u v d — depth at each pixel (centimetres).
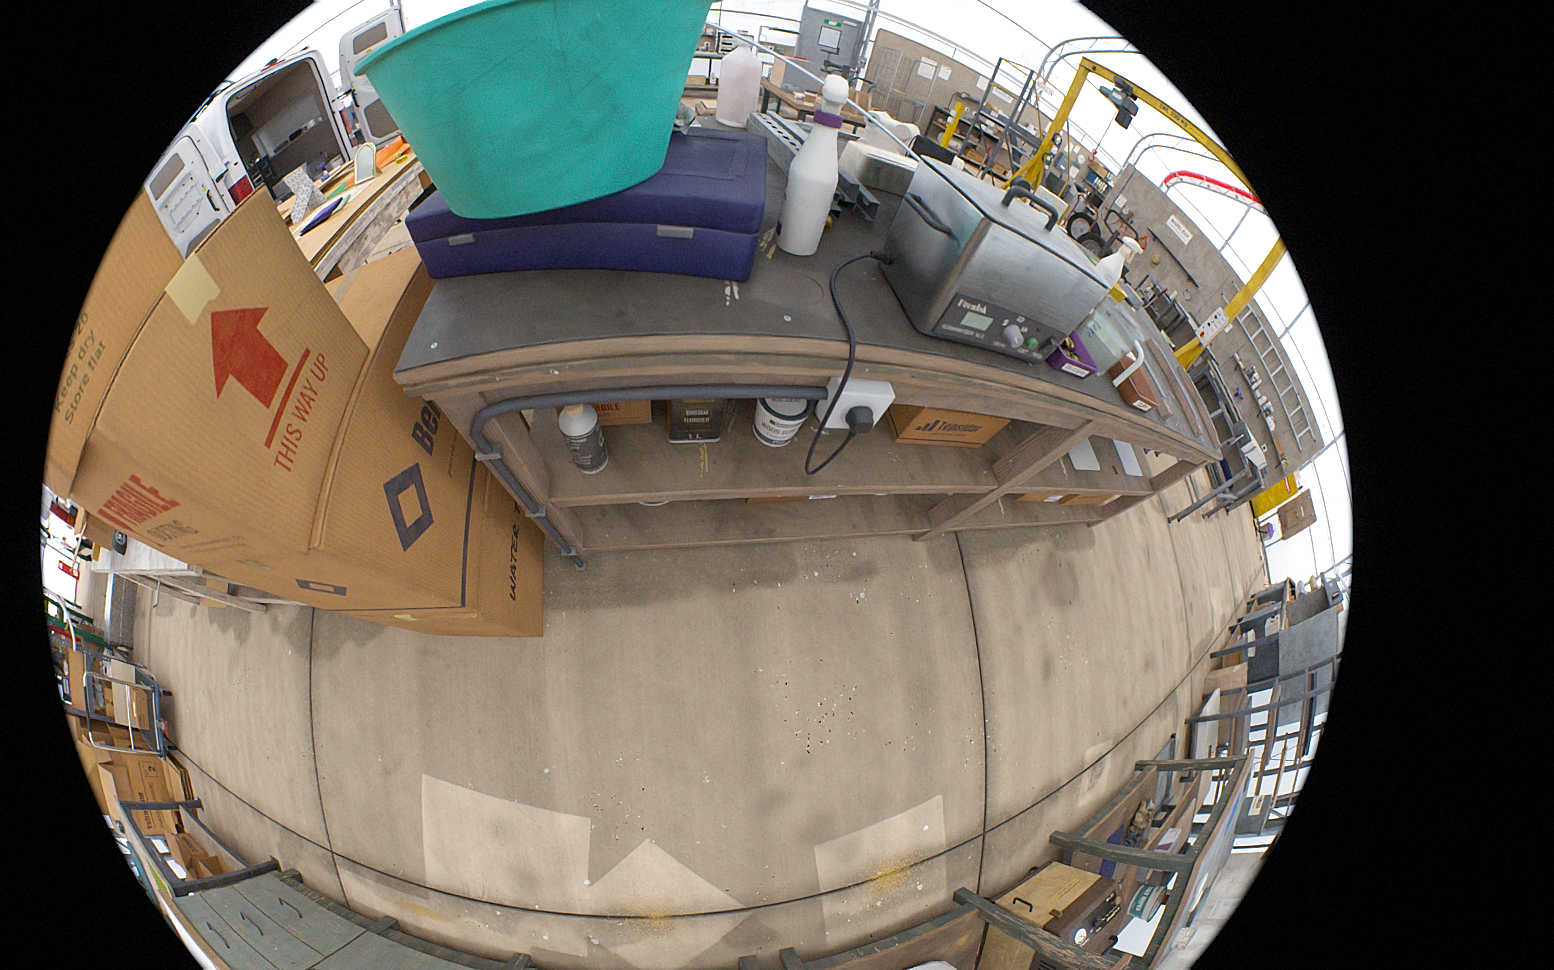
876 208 49.8
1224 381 133.4
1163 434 51.4
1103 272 53.8
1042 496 123.4
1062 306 30.7
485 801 96.0
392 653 108.2
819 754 107.9
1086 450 96.8
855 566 128.2
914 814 100.8
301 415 28.0
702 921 87.0
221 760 73.7
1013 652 120.5
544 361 40.2
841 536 121.5
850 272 44.9
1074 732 108.9
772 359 42.7
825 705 113.1
